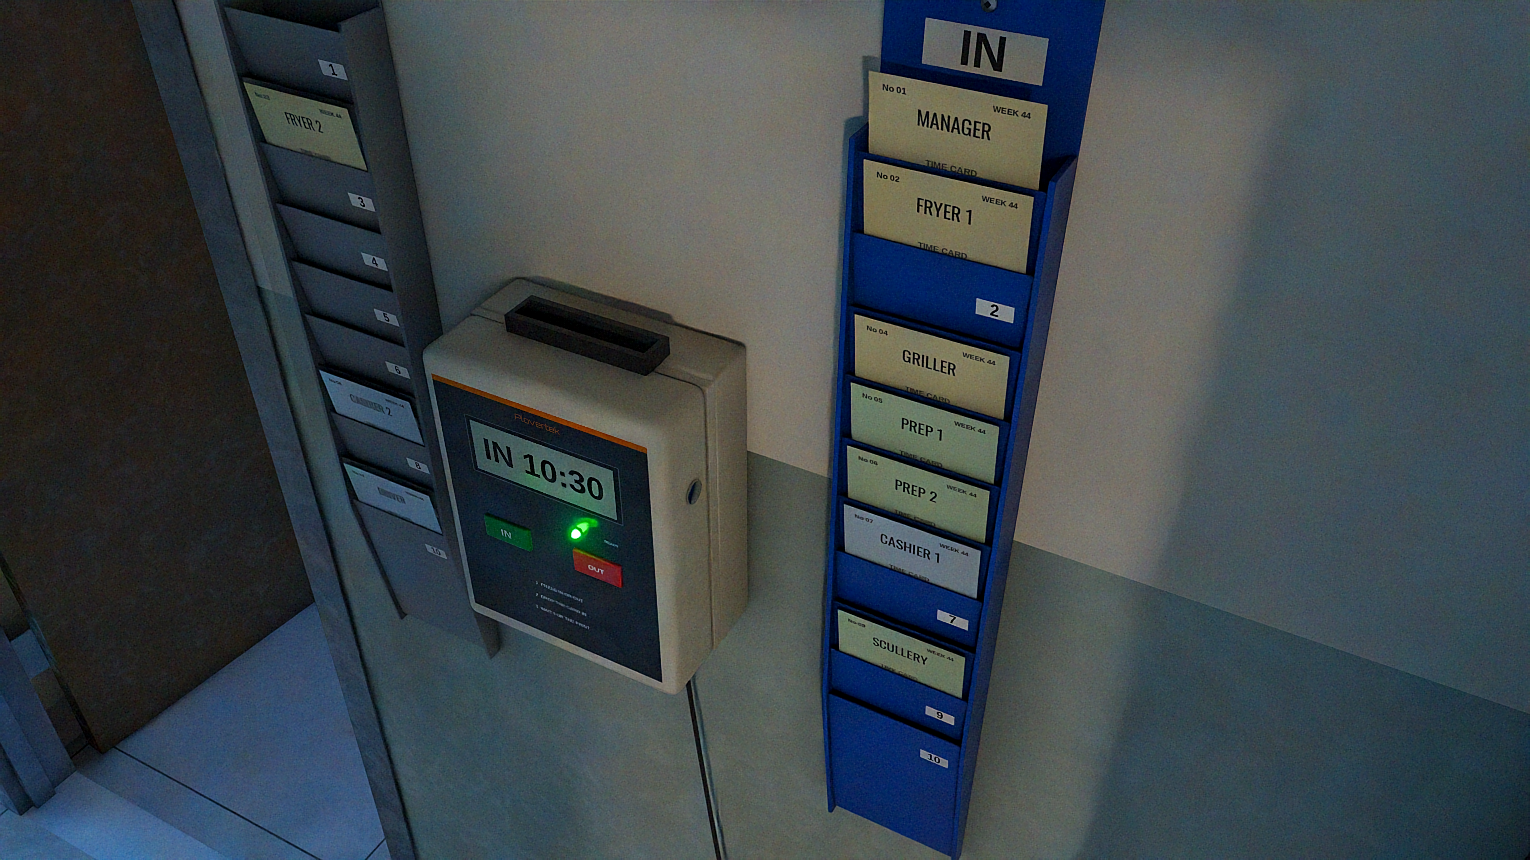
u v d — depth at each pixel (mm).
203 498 2179
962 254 607
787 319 727
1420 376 567
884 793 895
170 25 842
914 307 642
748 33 637
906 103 573
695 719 936
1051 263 600
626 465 706
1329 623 661
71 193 1800
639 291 773
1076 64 559
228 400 2151
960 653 758
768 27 630
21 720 2047
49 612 2007
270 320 983
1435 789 686
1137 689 752
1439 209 525
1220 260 582
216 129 887
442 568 1006
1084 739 797
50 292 1824
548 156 749
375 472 964
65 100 1748
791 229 691
